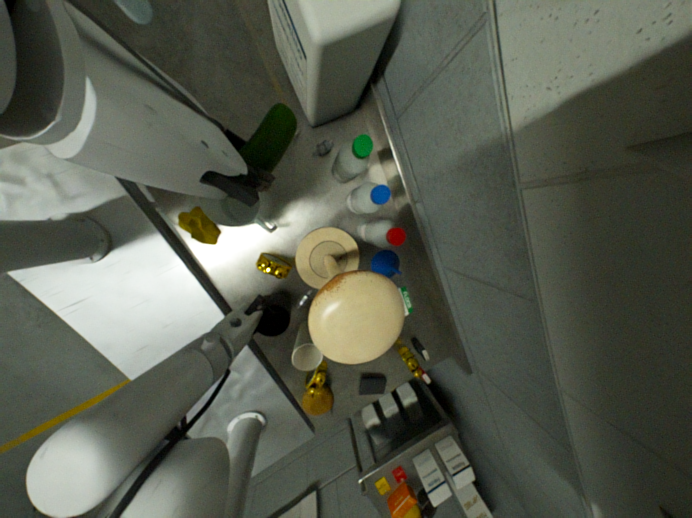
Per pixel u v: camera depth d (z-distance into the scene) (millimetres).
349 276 192
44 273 428
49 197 405
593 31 150
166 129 102
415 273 585
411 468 807
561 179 200
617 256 190
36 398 1266
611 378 249
